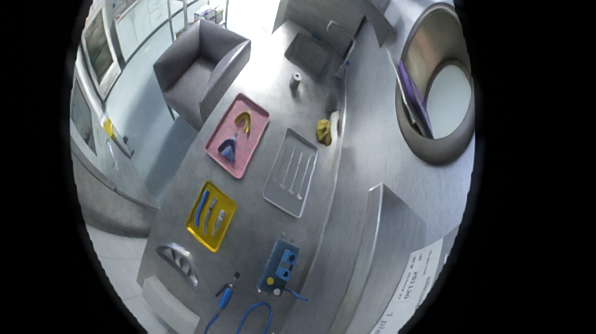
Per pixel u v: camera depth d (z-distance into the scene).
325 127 0.706
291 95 0.777
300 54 1.248
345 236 0.346
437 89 0.202
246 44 1.149
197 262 0.346
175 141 1.339
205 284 0.313
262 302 0.329
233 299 0.315
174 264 0.297
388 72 0.417
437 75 0.199
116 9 0.700
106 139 0.452
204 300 0.275
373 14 0.449
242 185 0.525
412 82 0.259
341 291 0.215
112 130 0.651
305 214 0.533
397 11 0.365
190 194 0.450
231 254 0.402
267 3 3.292
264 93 0.735
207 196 0.459
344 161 0.583
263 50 0.883
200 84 1.140
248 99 0.679
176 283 0.264
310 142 0.663
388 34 0.453
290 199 0.545
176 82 1.111
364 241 0.084
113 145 0.577
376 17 0.447
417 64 0.267
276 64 0.854
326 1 0.938
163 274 0.255
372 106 0.494
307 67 1.257
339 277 0.259
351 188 0.444
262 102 0.709
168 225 0.365
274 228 0.484
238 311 0.292
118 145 0.760
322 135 0.690
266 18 2.860
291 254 0.372
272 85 0.772
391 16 0.428
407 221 0.084
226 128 0.602
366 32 0.773
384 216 0.082
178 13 2.380
